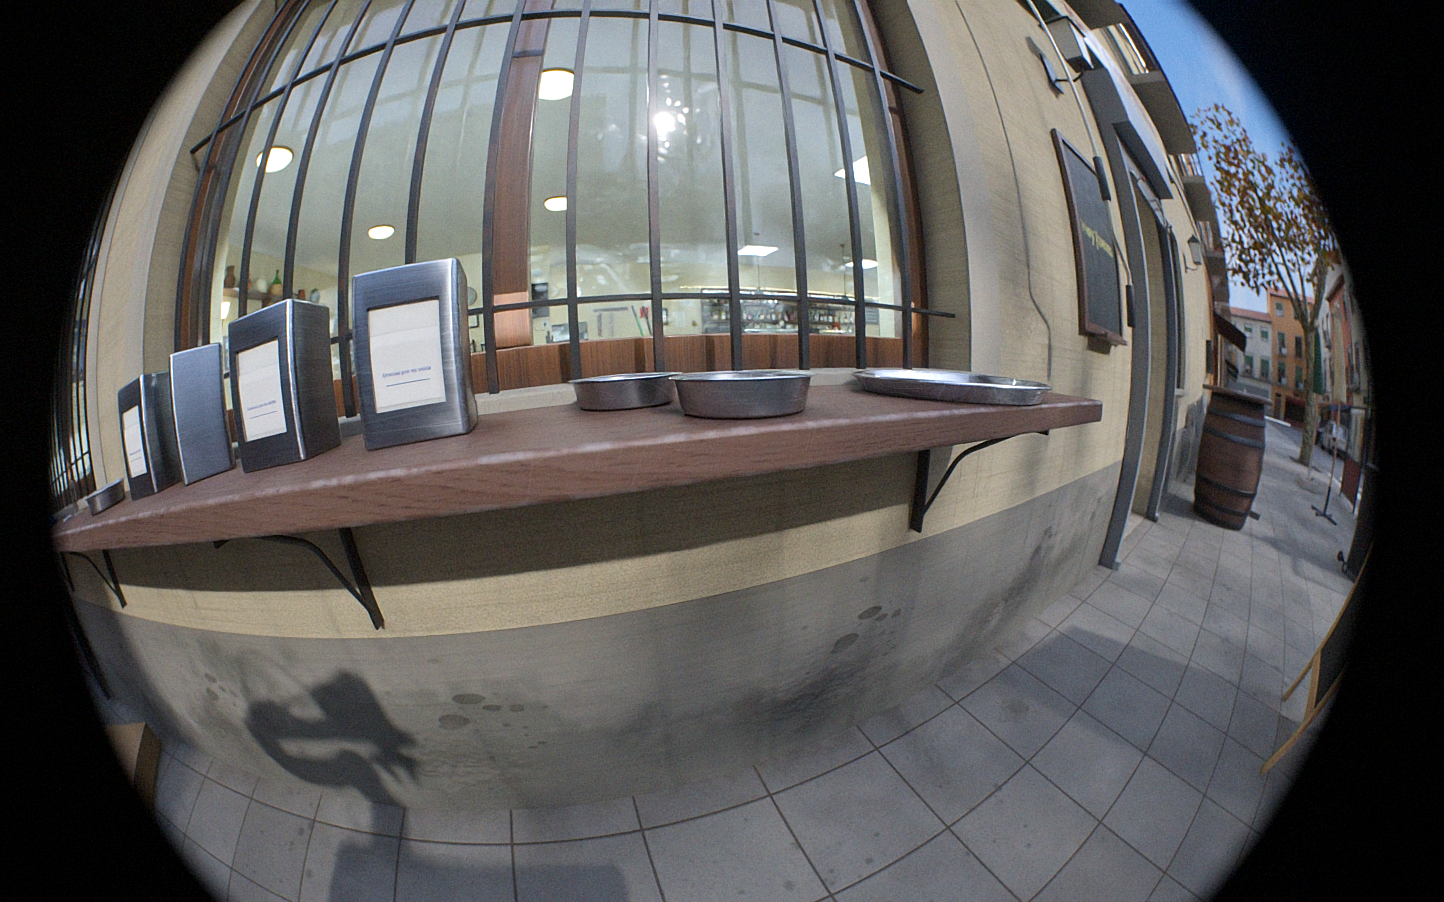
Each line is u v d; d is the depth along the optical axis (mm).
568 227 487
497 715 579
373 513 196
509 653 562
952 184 641
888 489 728
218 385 211
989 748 719
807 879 499
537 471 226
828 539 707
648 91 457
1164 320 1392
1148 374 1073
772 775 783
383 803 529
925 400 388
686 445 252
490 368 501
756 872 529
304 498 175
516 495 225
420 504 206
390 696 503
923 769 720
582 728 640
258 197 267
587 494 240
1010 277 734
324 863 268
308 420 249
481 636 541
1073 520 1113
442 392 285
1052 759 603
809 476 661
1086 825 371
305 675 432
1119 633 928
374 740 502
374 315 242
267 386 212
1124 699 658
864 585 765
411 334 260
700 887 498
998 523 896
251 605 375
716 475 264
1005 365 780
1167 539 1395
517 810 643
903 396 415
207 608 322
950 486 792
